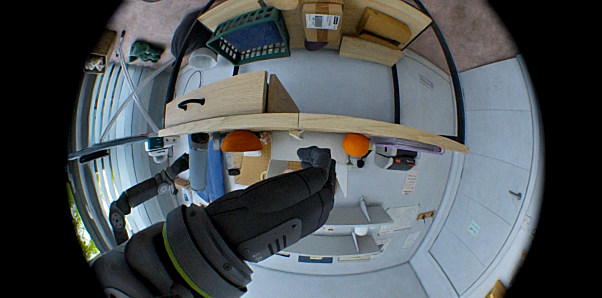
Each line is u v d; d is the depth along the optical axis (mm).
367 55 551
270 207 60
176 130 248
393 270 923
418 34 231
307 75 713
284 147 341
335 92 720
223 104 238
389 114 709
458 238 365
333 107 742
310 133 326
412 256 942
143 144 547
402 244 907
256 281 891
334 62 677
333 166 114
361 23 315
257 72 219
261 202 59
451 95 554
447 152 683
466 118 426
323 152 102
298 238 77
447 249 446
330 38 387
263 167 839
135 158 412
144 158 534
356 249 741
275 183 65
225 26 284
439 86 572
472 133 374
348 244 802
